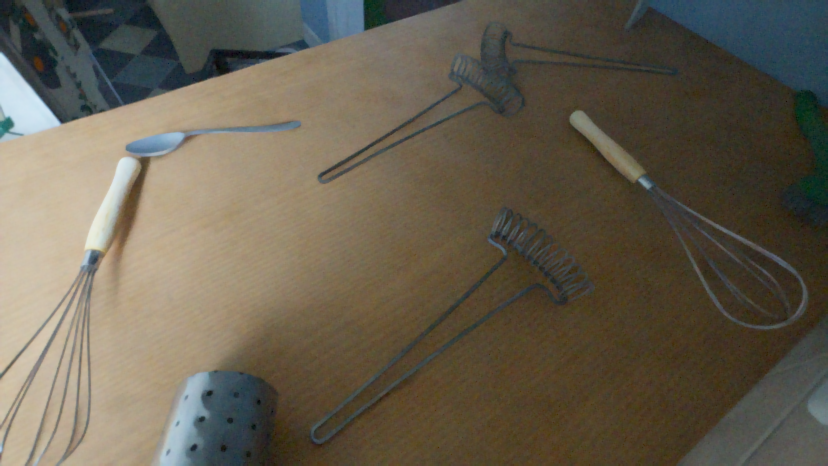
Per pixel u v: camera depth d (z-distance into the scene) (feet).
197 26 5.940
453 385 1.126
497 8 2.202
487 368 1.156
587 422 1.092
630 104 1.825
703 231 1.375
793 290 1.350
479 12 2.170
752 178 1.617
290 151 1.559
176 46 5.976
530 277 1.321
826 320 1.252
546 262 1.355
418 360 1.158
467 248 1.368
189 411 0.842
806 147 1.732
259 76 1.788
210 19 5.969
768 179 1.619
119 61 6.429
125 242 1.309
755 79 1.977
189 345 1.144
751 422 0.964
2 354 1.106
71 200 1.385
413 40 1.997
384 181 1.504
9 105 1.564
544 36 2.081
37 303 1.186
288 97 1.724
